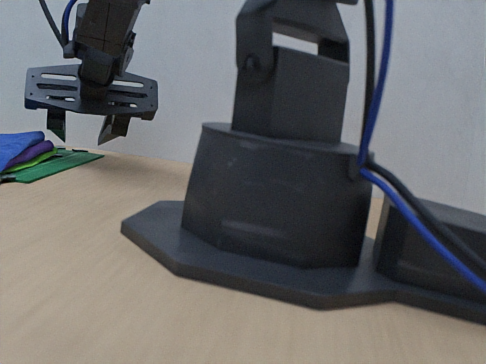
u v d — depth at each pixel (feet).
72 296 0.947
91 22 1.634
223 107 2.284
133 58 2.383
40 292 0.955
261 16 1.004
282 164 1.027
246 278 0.996
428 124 1.916
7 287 0.966
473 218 1.023
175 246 1.143
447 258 0.852
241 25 1.052
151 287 1.006
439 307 0.950
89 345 0.787
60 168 2.000
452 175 1.926
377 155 2.057
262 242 1.086
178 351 0.783
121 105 2.077
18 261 1.092
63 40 1.796
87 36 1.669
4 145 1.936
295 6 1.017
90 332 0.825
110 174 2.008
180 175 2.100
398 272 1.020
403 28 1.842
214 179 1.141
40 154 2.098
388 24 0.750
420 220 0.969
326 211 1.028
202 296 0.980
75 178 1.895
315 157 1.002
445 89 1.837
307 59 1.058
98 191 1.726
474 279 0.828
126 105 2.081
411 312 0.959
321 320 0.907
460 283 0.952
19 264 1.076
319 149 0.998
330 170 1.005
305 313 0.932
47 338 0.799
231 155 1.090
